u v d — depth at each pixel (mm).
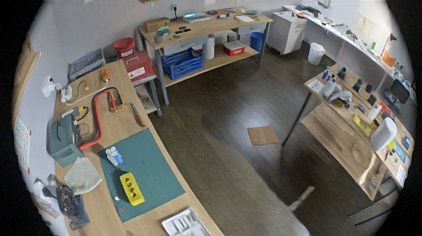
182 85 2293
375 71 2254
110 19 1516
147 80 1533
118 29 1653
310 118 1513
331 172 1513
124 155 696
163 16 1877
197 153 1673
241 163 1615
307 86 1181
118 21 1591
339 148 1286
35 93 612
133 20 1693
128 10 1577
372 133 903
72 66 1472
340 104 1006
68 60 1457
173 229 515
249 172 1555
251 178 1516
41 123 617
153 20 1702
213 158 1644
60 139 585
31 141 463
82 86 992
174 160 1614
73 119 696
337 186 1402
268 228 1204
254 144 1747
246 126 1896
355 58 2561
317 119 1467
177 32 1651
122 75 1058
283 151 1699
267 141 1772
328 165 1570
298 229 1170
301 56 2957
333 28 2290
